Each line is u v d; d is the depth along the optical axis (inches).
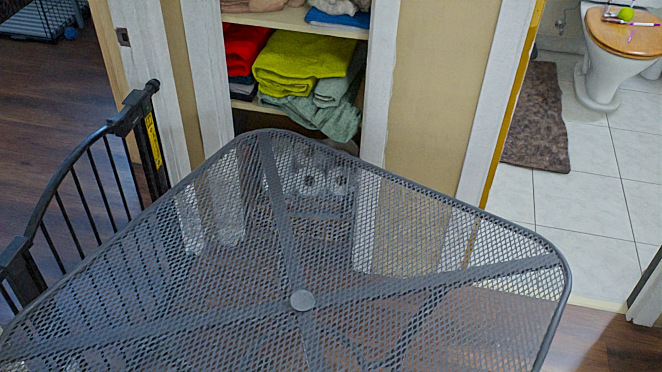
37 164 98.51
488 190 71.90
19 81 117.51
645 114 113.71
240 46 68.43
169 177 72.69
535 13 55.65
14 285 45.13
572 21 126.15
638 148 105.52
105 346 41.88
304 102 68.46
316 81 69.85
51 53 125.99
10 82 117.18
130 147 97.08
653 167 101.57
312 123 70.19
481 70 57.46
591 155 103.67
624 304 79.34
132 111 58.54
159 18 59.81
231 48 68.34
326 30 62.54
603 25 104.52
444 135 63.79
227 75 68.29
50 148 101.77
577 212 92.74
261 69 68.89
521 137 106.02
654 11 120.63
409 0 54.28
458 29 55.12
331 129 68.25
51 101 112.45
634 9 114.40
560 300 45.13
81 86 116.54
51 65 122.30
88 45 128.83
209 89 66.25
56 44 128.94
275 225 54.38
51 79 118.27
